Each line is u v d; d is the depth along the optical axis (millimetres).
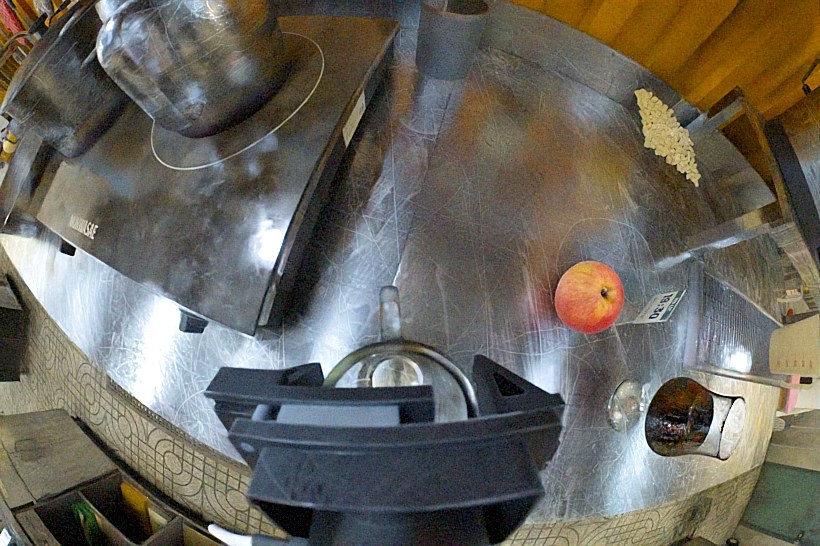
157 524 666
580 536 906
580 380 253
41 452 370
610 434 242
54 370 879
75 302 233
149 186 197
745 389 255
